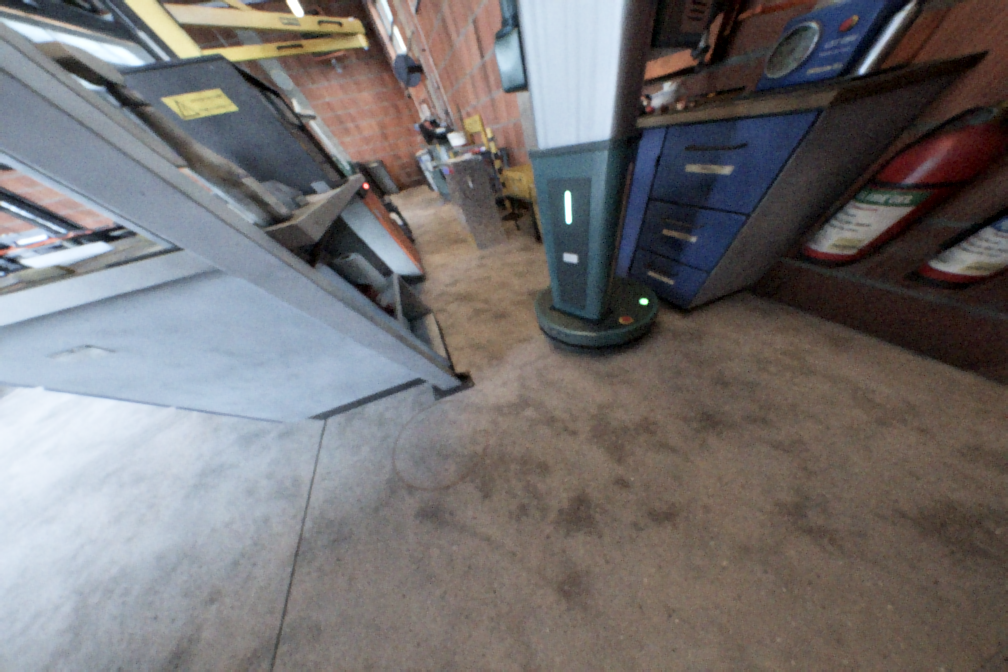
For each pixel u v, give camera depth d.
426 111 3.944
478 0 1.635
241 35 4.048
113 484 0.949
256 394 0.740
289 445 0.947
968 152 0.481
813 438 0.669
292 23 1.461
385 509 0.717
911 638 0.421
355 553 0.648
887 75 0.437
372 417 0.981
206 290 0.467
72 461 1.079
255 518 0.761
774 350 0.900
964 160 0.488
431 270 2.039
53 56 0.254
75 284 0.374
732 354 0.917
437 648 0.502
